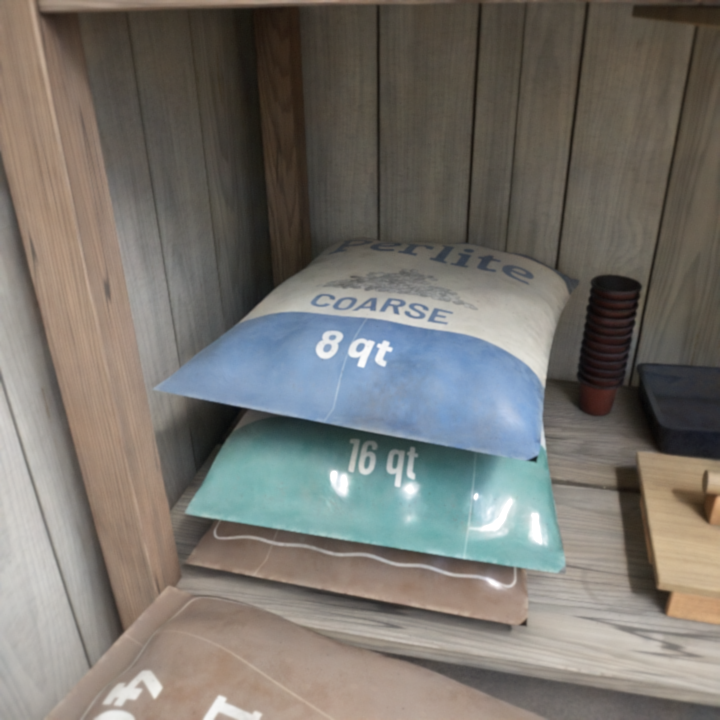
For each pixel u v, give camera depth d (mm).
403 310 637
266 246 1105
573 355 1106
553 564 578
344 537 596
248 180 1008
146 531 625
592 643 625
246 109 972
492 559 581
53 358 545
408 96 977
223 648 489
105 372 540
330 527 605
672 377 997
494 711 460
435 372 560
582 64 909
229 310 977
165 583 672
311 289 697
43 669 617
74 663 666
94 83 617
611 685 600
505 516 602
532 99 943
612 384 938
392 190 1045
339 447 635
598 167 965
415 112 985
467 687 490
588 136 949
